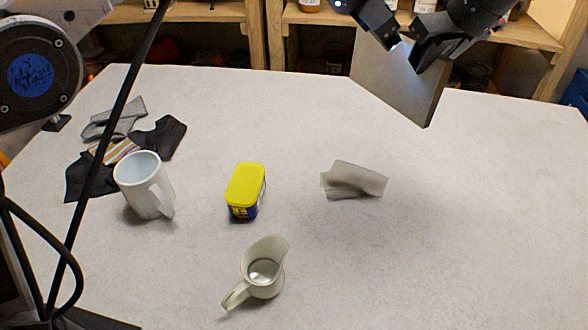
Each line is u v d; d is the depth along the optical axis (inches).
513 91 54.30
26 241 20.06
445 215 21.80
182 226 21.36
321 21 35.19
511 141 27.30
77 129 28.94
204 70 36.07
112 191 23.31
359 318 17.02
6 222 7.31
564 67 33.84
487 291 17.73
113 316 16.83
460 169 24.90
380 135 27.84
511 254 19.39
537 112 30.57
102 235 20.71
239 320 16.99
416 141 27.28
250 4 34.73
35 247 19.76
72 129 28.97
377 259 19.58
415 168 25.03
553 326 15.77
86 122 29.69
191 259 19.63
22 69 5.91
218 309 17.41
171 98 32.18
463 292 17.80
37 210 22.04
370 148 26.68
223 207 22.51
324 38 52.97
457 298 17.56
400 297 17.80
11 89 5.91
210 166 25.34
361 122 29.12
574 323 15.71
